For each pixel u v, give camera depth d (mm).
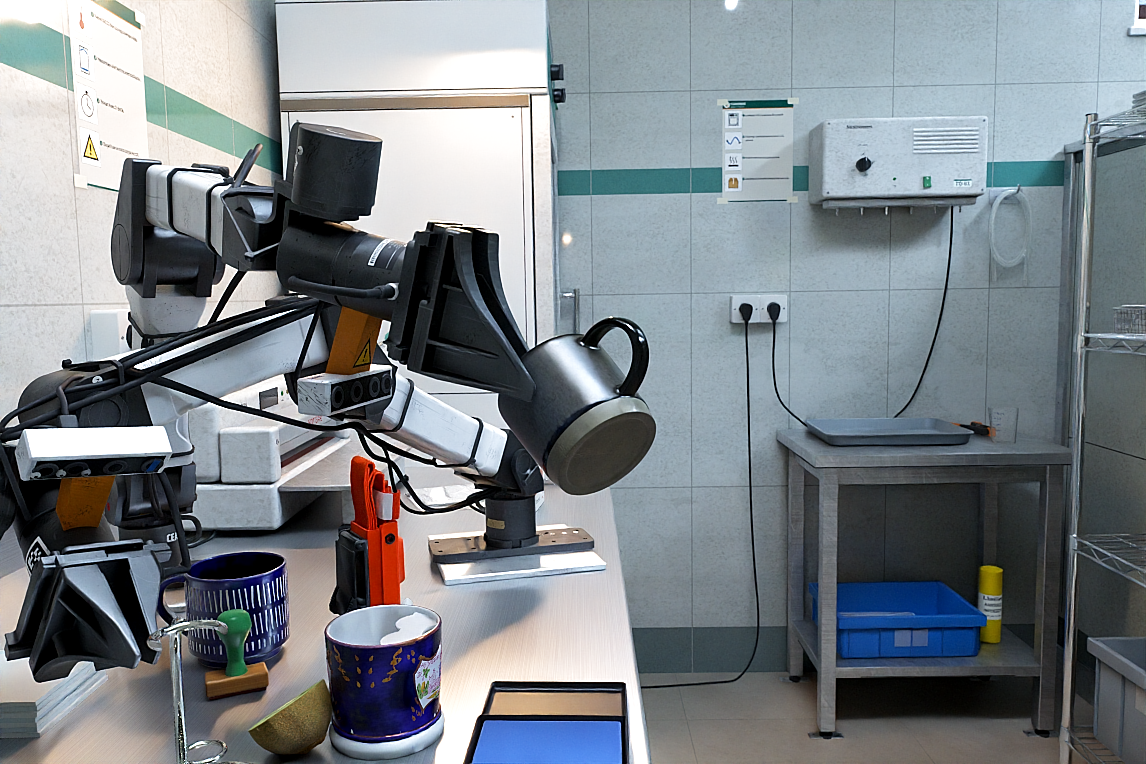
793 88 2633
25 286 1143
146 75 1471
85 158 1284
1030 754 2291
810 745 2354
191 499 979
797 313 2699
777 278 2689
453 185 2046
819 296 2693
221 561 838
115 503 941
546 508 1343
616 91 2642
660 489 2759
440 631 650
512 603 931
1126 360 2374
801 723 2474
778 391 2723
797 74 2629
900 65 2622
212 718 686
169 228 815
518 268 2063
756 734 2417
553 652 801
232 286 810
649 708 2579
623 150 2659
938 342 2701
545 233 2057
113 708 706
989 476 2314
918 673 2363
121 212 839
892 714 2518
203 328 699
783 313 2660
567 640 828
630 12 2619
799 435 2597
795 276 2688
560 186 2672
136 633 568
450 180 2045
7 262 1107
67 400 632
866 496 2751
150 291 853
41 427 610
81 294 1270
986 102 2629
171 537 982
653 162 2661
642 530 2773
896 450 2329
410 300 590
